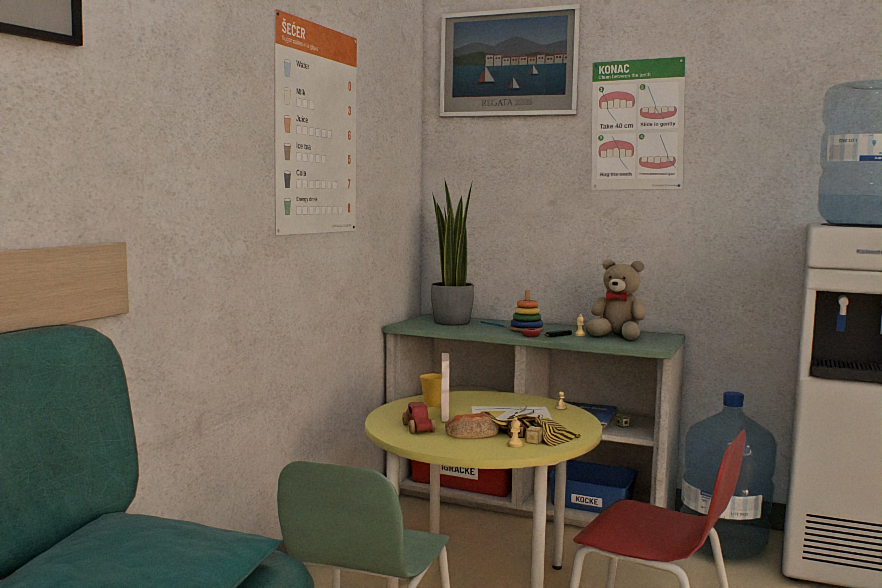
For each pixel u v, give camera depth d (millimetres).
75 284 1507
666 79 2511
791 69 2359
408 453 1838
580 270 2704
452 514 2648
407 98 2763
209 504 1933
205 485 1916
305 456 2316
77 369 1419
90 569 1172
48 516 1341
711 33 2441
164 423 1775
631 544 1750
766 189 2429
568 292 2731
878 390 2022
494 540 2451
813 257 2052
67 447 1389
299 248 2222
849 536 2091
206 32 1816
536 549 1874
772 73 2382
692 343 2577
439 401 2209
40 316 1438
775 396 2488
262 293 2080
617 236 2638
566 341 2444
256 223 2037
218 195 1895
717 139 2472
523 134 2731
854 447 2062
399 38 2680
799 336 2438
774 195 2421
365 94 2498
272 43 2045
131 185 1642
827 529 2112
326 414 2408
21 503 1296
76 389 1414
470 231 2854
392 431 1978
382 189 2641
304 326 2270
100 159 1562
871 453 2046
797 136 2374
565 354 2750
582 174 2663
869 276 2001
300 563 1369
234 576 1228
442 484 2734
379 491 1502
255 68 1989
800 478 2128
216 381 1932
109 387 1477
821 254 2043
